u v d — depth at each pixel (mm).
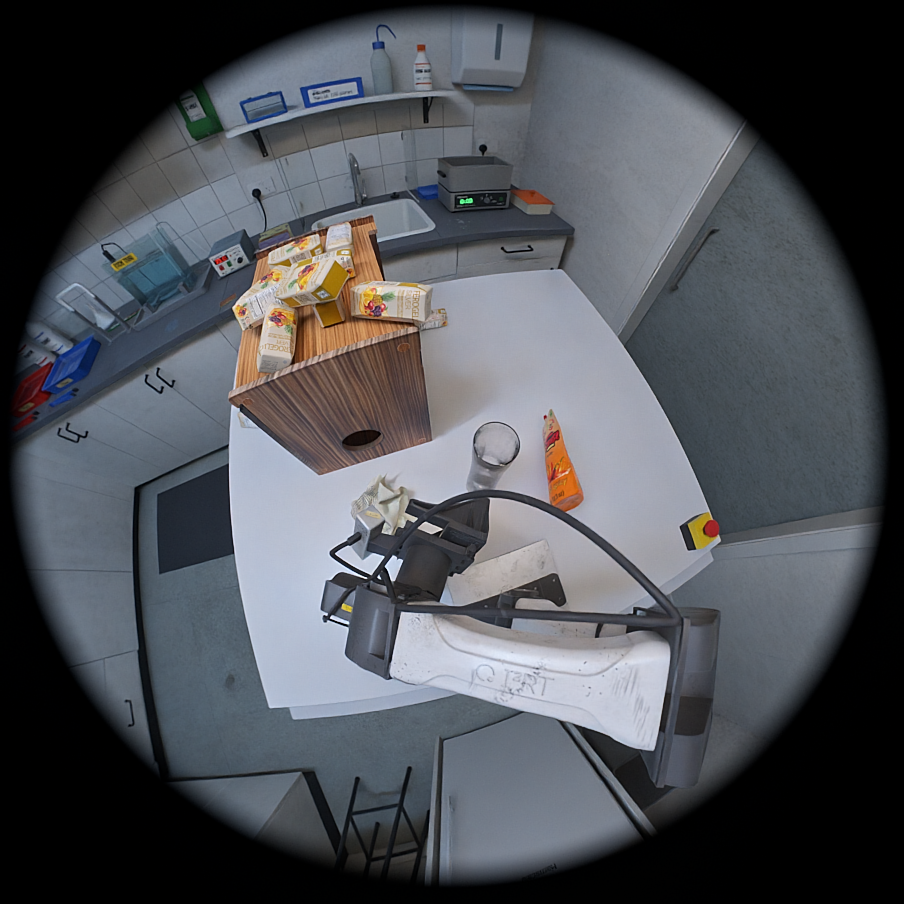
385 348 338
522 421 654
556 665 133
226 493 1408
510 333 757
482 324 769
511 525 566
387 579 229
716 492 883
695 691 118
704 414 869
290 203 927
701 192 469
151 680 931
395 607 188
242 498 579
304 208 978
